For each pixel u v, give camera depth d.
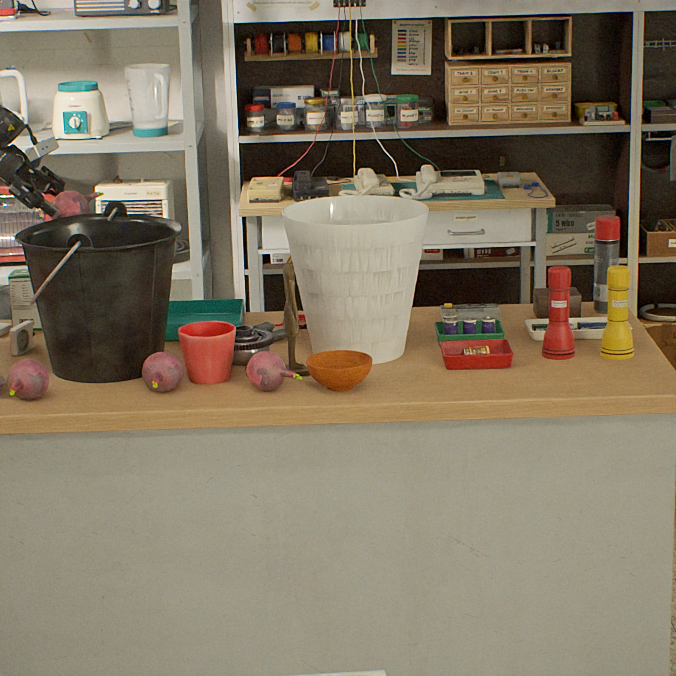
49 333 3.066
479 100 5.153
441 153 5.343
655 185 5.386
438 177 4.853
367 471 2.966
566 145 5.344
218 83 5.278
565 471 2.974
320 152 5.334
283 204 4.725
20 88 4.988
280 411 2.900
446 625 3.053
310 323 3.145
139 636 3.046
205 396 2.967
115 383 3.056
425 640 3.060
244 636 3.050
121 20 4.757
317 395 2.955
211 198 5.380
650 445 2.964
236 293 5.211
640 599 3.046
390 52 5.250
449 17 5.168
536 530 3.004
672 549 3.020
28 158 3.226
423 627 3.053
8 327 3.409
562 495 2.987
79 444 2.941
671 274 5.470
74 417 2.895
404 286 3.096
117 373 3.057
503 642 3.064
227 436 2.942
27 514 2.975
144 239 3.207
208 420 2.902
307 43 5.098
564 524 3.002
